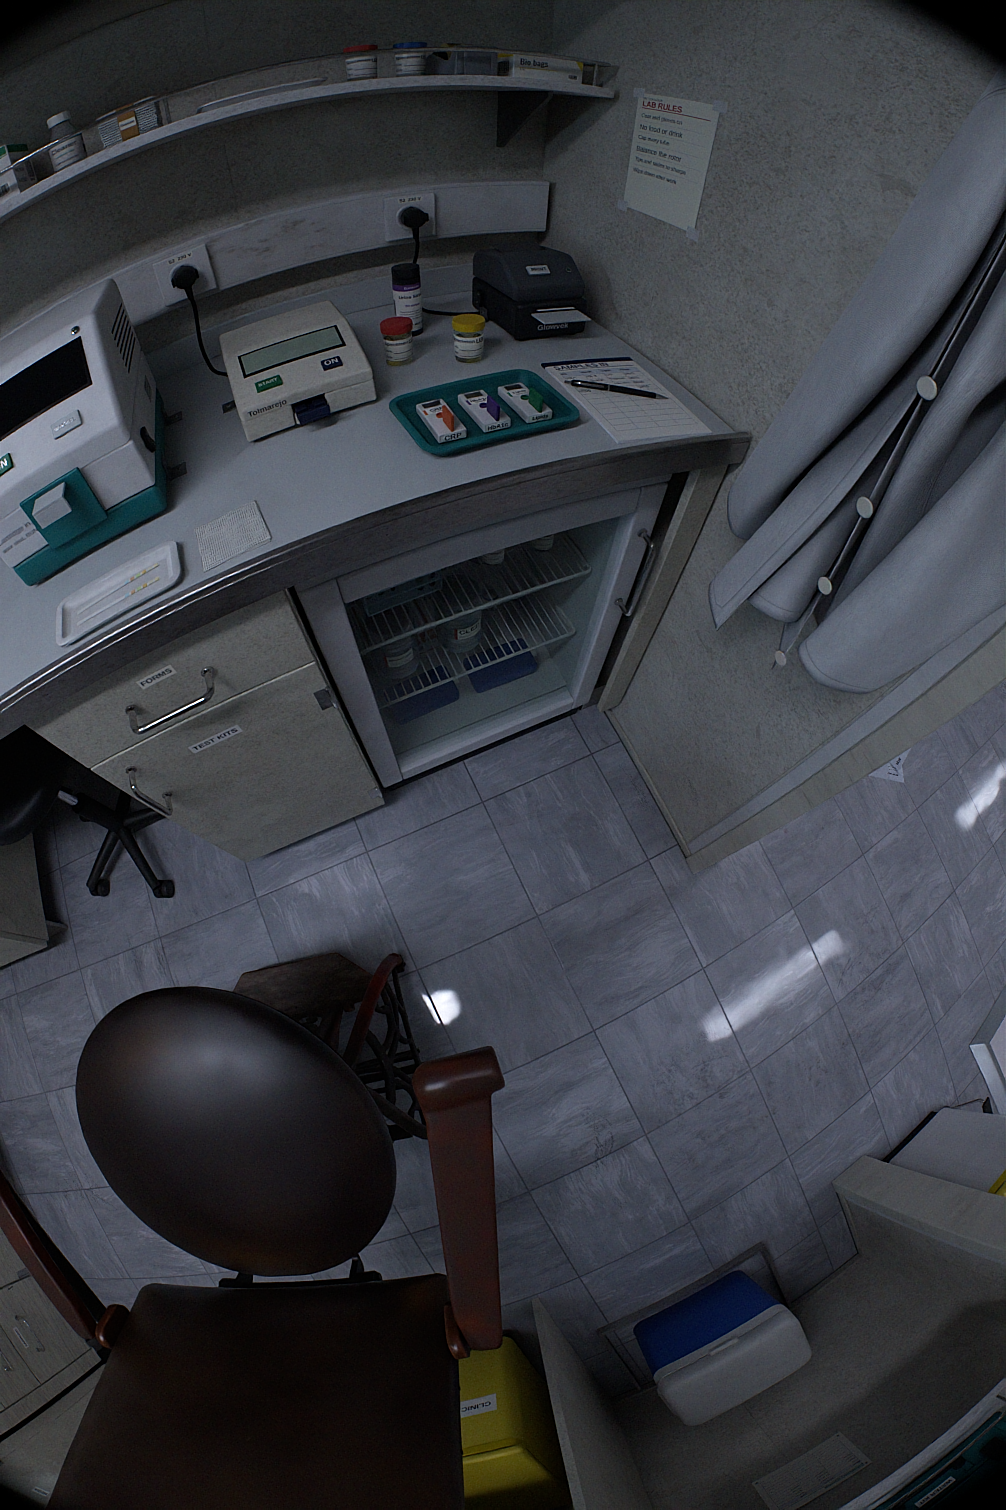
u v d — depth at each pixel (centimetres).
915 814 134.7
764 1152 101.5
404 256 66.0
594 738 141.2
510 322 63.7
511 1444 40.5
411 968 119.7
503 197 56.1
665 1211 96.9
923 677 49.1
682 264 49.1
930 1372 28.6
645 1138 104.8
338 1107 53.0
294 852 128.8
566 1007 116.9
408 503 49.7
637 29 18.7
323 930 122.2
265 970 110.5
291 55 22.4
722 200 36.2
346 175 47.3
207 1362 27.2
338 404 56.2
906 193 17.8
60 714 50.2
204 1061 51.2
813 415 32.7
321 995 109.2
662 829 132.6
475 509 53.4
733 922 124.1
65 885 122.2
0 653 45.3
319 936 121.6
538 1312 81.2
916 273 15.7
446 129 43.5
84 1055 50.8
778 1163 100.0
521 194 56.1
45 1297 59.8
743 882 127.7
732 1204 96.5
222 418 59.2
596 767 138.3
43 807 76.2
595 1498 22.7
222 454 55.8
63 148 17.2
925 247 13.9
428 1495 13.5
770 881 127.8
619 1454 42.8
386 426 56.9
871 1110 103.2
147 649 48.3
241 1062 51.9
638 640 104.6
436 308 71.8
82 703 51.1
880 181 19.0
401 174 50.1
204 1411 19.5
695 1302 81.9
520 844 130.8
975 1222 47.2
